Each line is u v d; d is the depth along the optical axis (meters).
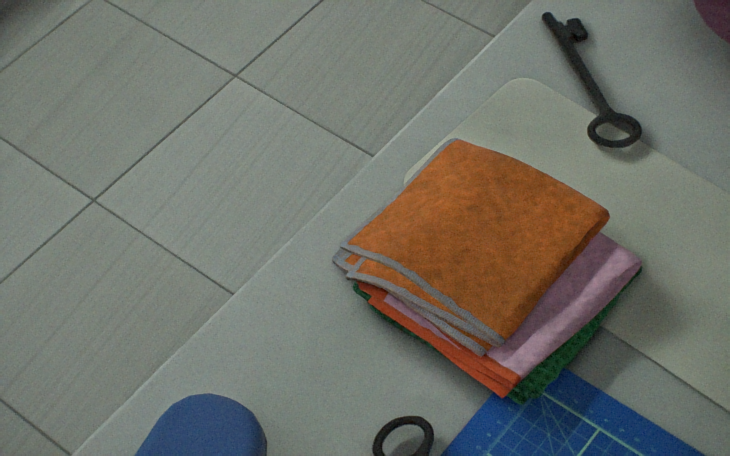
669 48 0.909
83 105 2.044
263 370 0.768
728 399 0.743
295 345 0.777
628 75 0.896
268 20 2.140
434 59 2.074
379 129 1.991
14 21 2.161
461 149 0.842
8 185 1.953
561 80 0.895
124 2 2.178
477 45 2.089
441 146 0.852
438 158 0.844
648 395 0.748
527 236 0.786
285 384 0.762
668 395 0.748
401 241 0.794
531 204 0.799
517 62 0.907
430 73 2.056
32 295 1.833
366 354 0.772
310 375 0.765
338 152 1.967
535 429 0.735
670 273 0.796
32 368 1.762
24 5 2.183
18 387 1.745
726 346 0.764
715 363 0.757
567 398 0.746
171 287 1.832
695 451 0.723
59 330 1.796
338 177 1.938
